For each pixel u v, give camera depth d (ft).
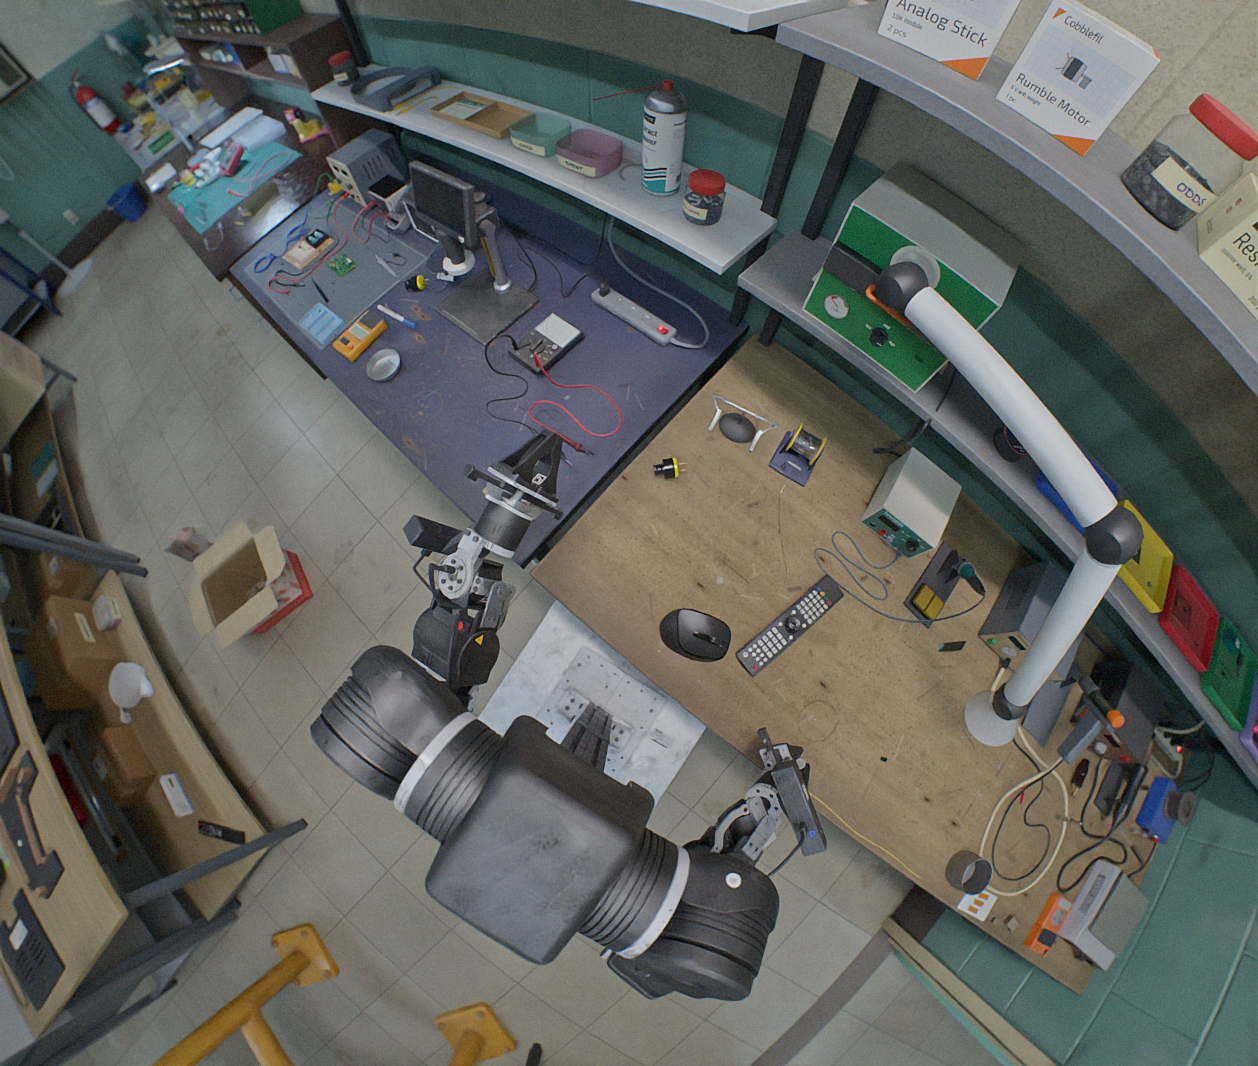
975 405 1.835
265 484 5.354
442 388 2.932
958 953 2.862
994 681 2.414
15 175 4.741
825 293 1.778
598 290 3.065
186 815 3.593
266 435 5.562
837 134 1.612
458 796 0.905
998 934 1.923
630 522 2.685
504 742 1.081
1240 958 1.061
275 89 4.306
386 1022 3.490
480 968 3.800
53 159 5.229
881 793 2.248
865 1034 3.475
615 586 2.582
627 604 2.556
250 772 4.316
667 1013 3.670
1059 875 1.990
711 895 0.901
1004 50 0.896
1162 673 2.184
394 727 0.955
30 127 4.445
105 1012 2.202
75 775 3.546
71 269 6.799
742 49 1.510
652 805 1.205
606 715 3.201
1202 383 1.127
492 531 1.645
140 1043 2.895
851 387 2.901
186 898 3.724
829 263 1.584
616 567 2.612
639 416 2.875
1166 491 1.545
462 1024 3.479
